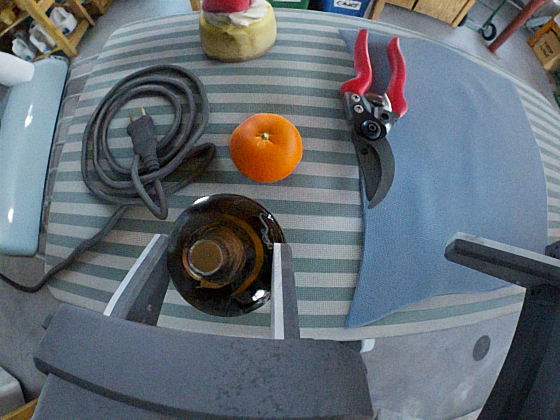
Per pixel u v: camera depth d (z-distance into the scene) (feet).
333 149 0.633
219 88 0.658
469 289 0.572
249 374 0.169
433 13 4.205
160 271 0.344
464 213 0.612
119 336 0.176
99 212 0.593
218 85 0.660
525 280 0.223
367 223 0.598
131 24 0.717
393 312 0.565
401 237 0.595
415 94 0.672
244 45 0.605
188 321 0.556
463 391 3.049
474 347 3.195
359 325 0.558
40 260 3.288
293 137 0.516
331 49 0.693
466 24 4.516
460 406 2.989
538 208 0.625
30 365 2.877
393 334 0.563
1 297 3.081
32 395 2.721
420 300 0.563
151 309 0.299
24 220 0.532
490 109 0.683
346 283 0.579
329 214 0.605
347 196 0.613
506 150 0.657
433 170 0.629
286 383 0.165
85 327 0.173
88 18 3.882
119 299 0.249
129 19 4.234
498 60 4.370
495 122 0.674
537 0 1.942
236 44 0.597
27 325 3.042
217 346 0.188
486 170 0.638
